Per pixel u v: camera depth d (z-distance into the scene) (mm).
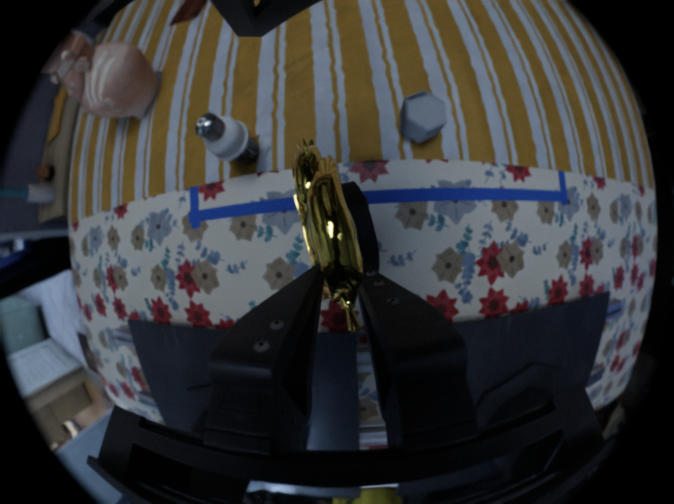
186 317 329
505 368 254
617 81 191
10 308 944
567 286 268
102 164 322
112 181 322
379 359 89
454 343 54
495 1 219
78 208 340
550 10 196
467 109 259
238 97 287
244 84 284
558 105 237
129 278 336
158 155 307
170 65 288
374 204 287
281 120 285
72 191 338
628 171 223
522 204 266
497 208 271
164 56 289
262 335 66
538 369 241
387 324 66
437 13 242
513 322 248
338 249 84
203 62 284
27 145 314
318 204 86
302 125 284
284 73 277
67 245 750
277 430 51
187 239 315
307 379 87
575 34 196
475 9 230
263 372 54
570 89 227
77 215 342
